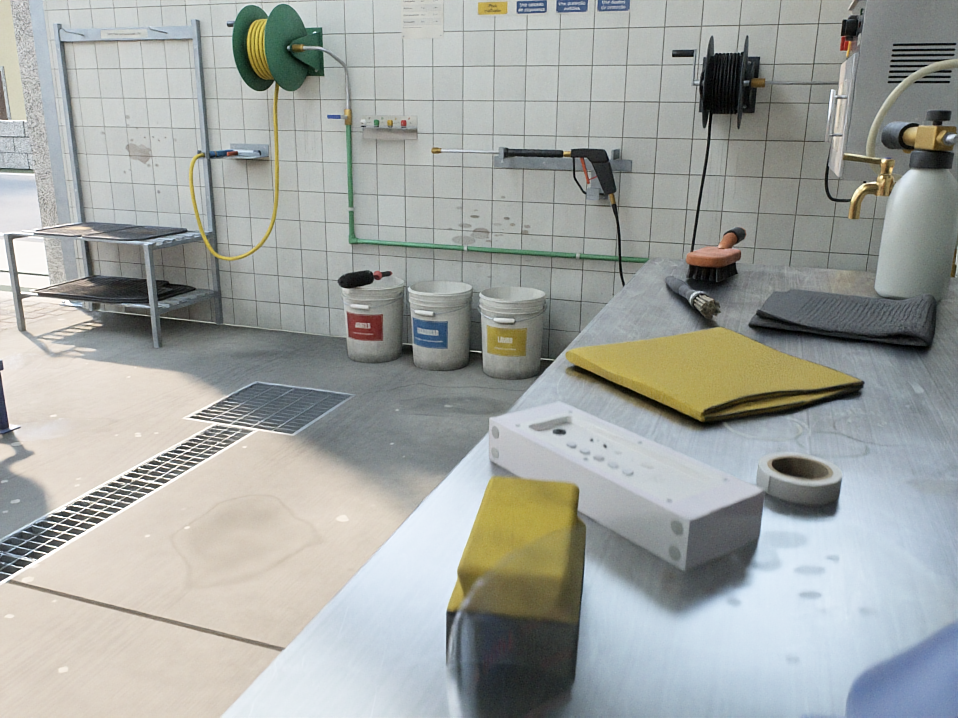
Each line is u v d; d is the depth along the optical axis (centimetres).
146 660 178.6
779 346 92.5
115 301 416.6
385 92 392.5
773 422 69.5
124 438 298.5
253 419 322.5
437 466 278.1
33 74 494.7
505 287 384.9
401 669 38.2
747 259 357.9
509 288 385.3
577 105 364.5
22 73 497.2
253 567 215.4
